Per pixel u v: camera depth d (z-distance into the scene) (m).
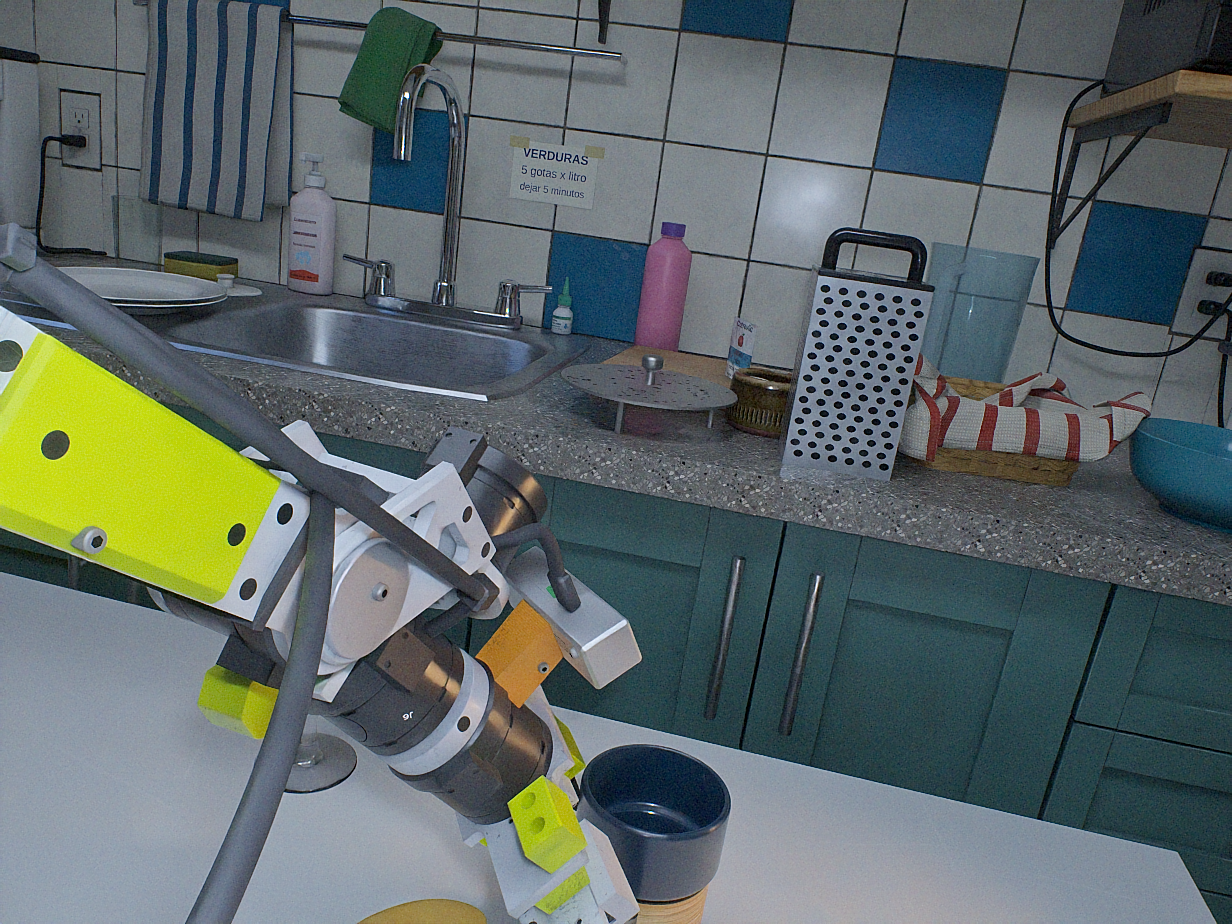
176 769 0.650
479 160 1.410
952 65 1.254
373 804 0.644
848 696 0.920
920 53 1.258
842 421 0.869
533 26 1.344
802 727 0.930
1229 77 0.868
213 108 1.402
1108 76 1.176
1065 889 0.654
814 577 0.842
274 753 0.178
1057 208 1.263
